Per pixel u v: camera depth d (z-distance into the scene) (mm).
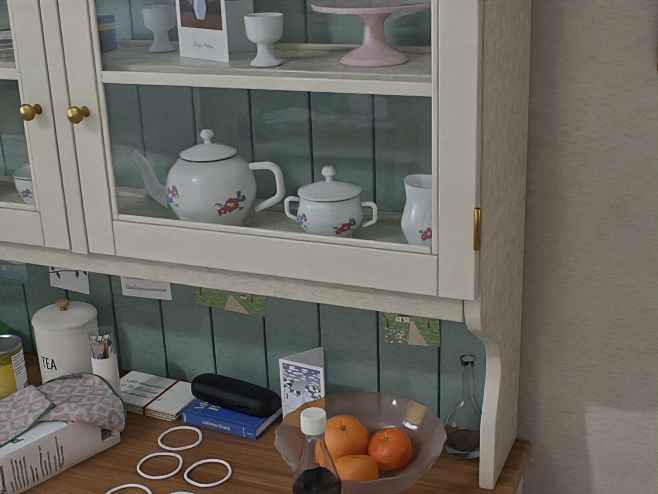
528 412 1451
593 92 1257
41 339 1575
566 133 1289
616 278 1328
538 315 1393
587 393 1403
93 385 1503
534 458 1474
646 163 1260
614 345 1362
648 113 1238
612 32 1223
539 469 1477
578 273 1348
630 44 1219
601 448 1423
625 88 1239
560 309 1376
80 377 1527
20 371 1574
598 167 1287
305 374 1459
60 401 1433
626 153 1266
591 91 1258
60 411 1405
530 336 1409
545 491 1485
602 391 1392
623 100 1245
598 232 1317
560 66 1263
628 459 1411
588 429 1421
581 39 1241
